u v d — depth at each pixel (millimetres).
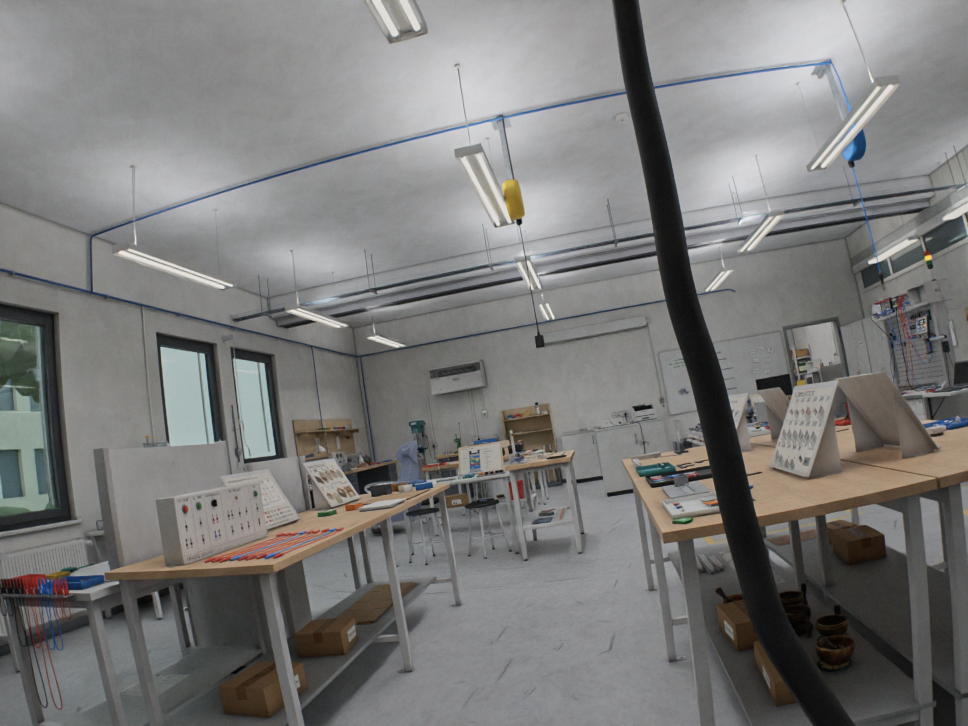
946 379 5269
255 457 8114
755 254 11054
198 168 4714
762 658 1816
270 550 2207
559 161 5852
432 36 3607
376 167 5363
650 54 4120
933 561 2990
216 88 3693
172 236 5996
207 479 2884
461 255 8540
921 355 5805
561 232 8190
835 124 5598
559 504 8605
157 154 4336
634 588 3921
